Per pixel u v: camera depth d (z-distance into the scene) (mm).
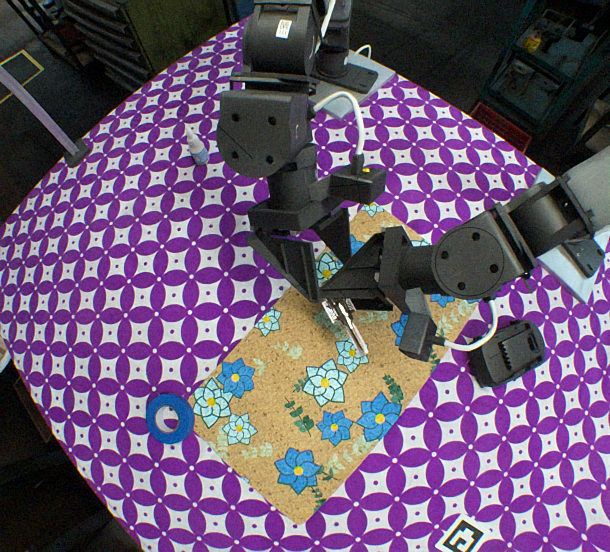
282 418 403
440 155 535
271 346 435
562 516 329
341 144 549
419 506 356
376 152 540
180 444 397
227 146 222
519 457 365
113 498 366
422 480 368
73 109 1943
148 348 443
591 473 344
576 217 214
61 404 414
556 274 440
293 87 240
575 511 330
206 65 648
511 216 263
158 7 960
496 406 394
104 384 426
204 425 402
